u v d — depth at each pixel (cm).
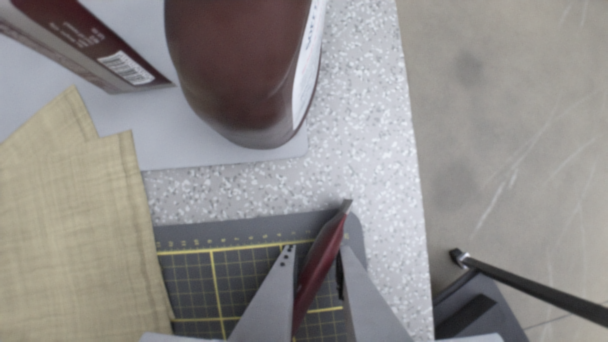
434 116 121.9
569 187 122.4
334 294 24.3
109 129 24.5
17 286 21.6
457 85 124.3
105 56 17.1
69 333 20.9
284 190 25.4
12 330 20.6
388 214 25.7
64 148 23.5
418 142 120.2
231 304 23.6
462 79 124.7
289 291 16.4
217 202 24.9
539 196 120.9
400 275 25.1
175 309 23.2
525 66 127.8
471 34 127.7
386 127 26.6
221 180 25.1
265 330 13.2
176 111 25.1
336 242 19.4
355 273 18.5
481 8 129.8
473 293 92.8
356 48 27.3
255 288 23.9
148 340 9.3
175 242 23.9
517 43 128.9
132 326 21.4
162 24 26.0
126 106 24.9
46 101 24.3
